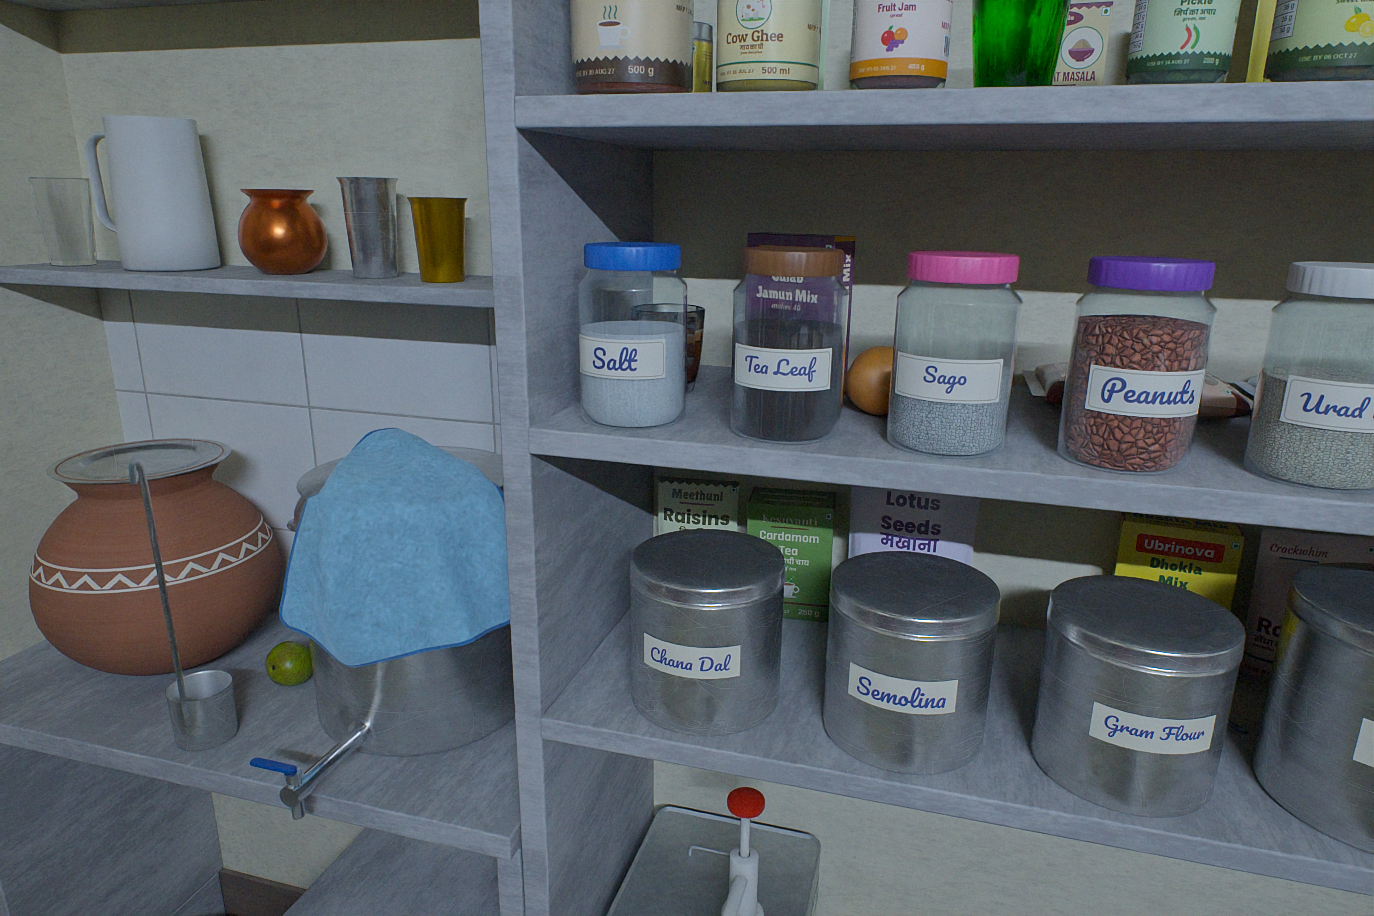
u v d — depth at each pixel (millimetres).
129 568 1089
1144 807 744
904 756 793
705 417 843
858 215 1011
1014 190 960
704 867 1164
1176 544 960
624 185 973
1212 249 923
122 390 1376
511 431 805
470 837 929
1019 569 1070
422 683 1015
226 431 1341
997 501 1055
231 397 1321
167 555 1109
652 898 1111
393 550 961
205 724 1040
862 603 781
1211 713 724
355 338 1233
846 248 930
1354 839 713
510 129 729
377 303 1208
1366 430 625
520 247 755
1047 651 796
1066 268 966
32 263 1238
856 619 786
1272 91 575
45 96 1234
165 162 1115
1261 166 891
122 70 1229
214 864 1603
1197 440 785
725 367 1093
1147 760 732
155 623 1101
